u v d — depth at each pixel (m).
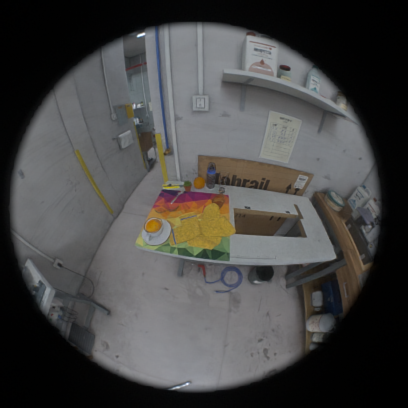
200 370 0.462
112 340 0.581
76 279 0.867
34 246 0.460
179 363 0.512
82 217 1.042
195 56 0.332
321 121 0.400
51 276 0.570
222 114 0.561
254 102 0.471
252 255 0.510
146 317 0.808
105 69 0.692
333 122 0.364
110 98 1.010
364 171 0.437
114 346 0.540
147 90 2.700
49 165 0.580
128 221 1.600
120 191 1.708
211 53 0.311
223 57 0.320
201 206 0.730
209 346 0.632
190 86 0.464
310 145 0.537
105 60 0.603
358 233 0.353
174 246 0.557
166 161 0.848
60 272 0.685
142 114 3.337
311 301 0.633
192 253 0.532
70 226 0.879
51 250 0.631
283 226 1.171
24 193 0.381
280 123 0.510
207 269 1.162
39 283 0.284
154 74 0.414
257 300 0.893
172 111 0.570
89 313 0.677
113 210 1.565
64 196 0.794
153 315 0.829
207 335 0.708
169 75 0.412
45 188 0.579
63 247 0.774
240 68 0.349
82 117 0.753
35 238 0.480
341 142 0.418
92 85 0.676
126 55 1.562
